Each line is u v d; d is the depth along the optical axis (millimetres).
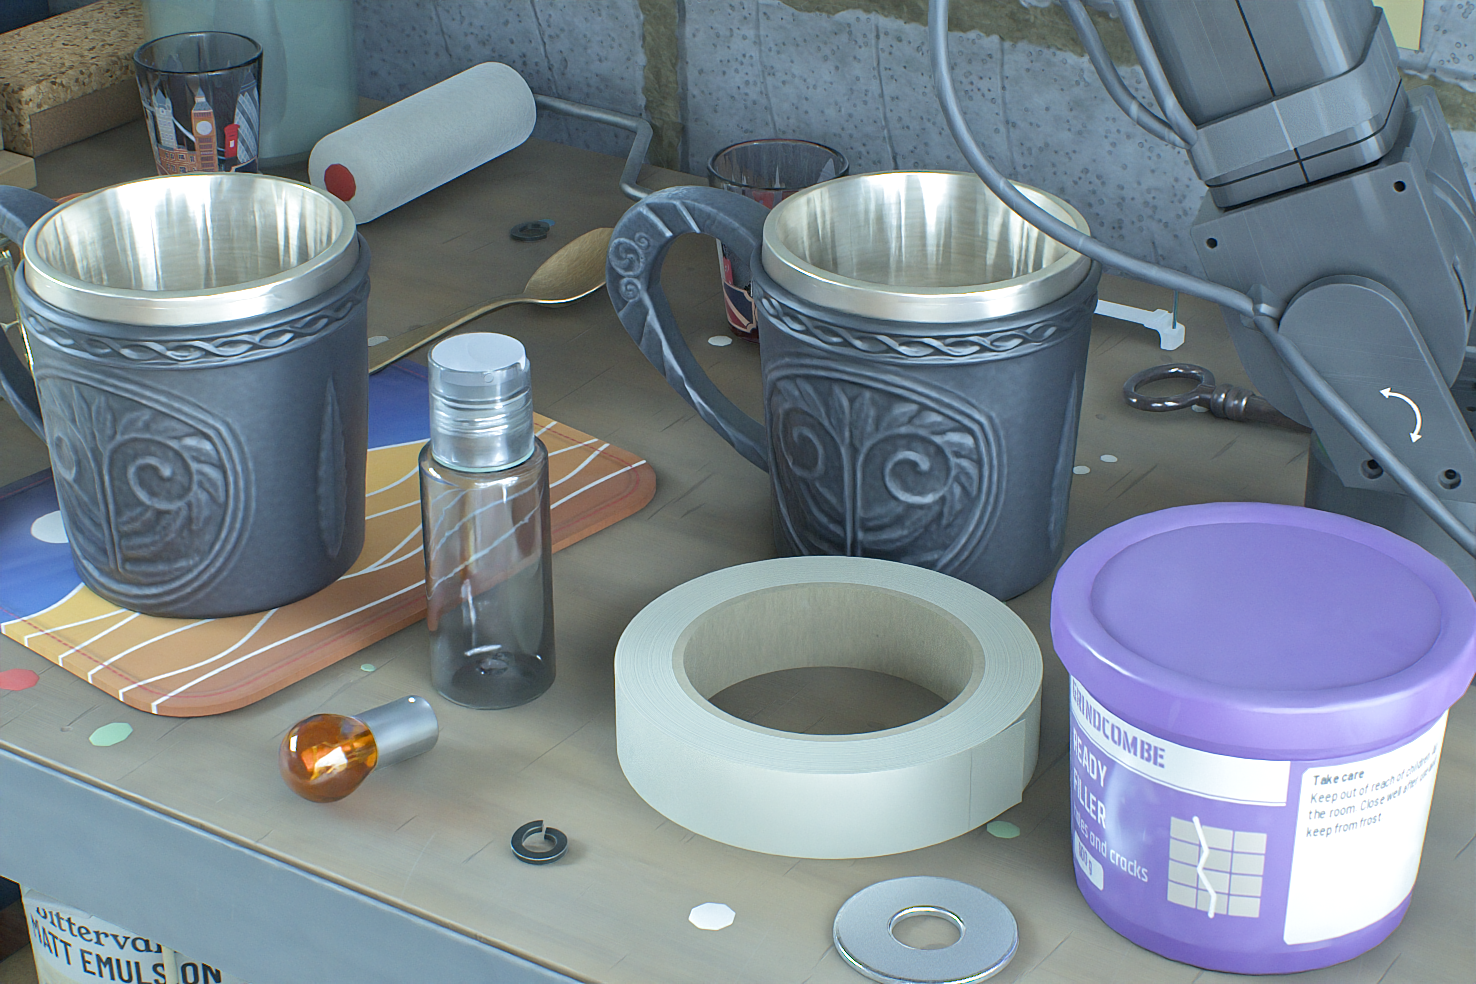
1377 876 711
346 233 850
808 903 745
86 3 1338
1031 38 1079
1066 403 856
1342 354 785
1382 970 720
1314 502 836
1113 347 1032
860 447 845
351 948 760
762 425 922
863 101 1130
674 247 1111
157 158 1130
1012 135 1100
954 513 851
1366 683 682
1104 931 734
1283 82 773
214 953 793
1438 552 816
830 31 1126
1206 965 718
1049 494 867
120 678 835
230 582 855
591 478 940
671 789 774
